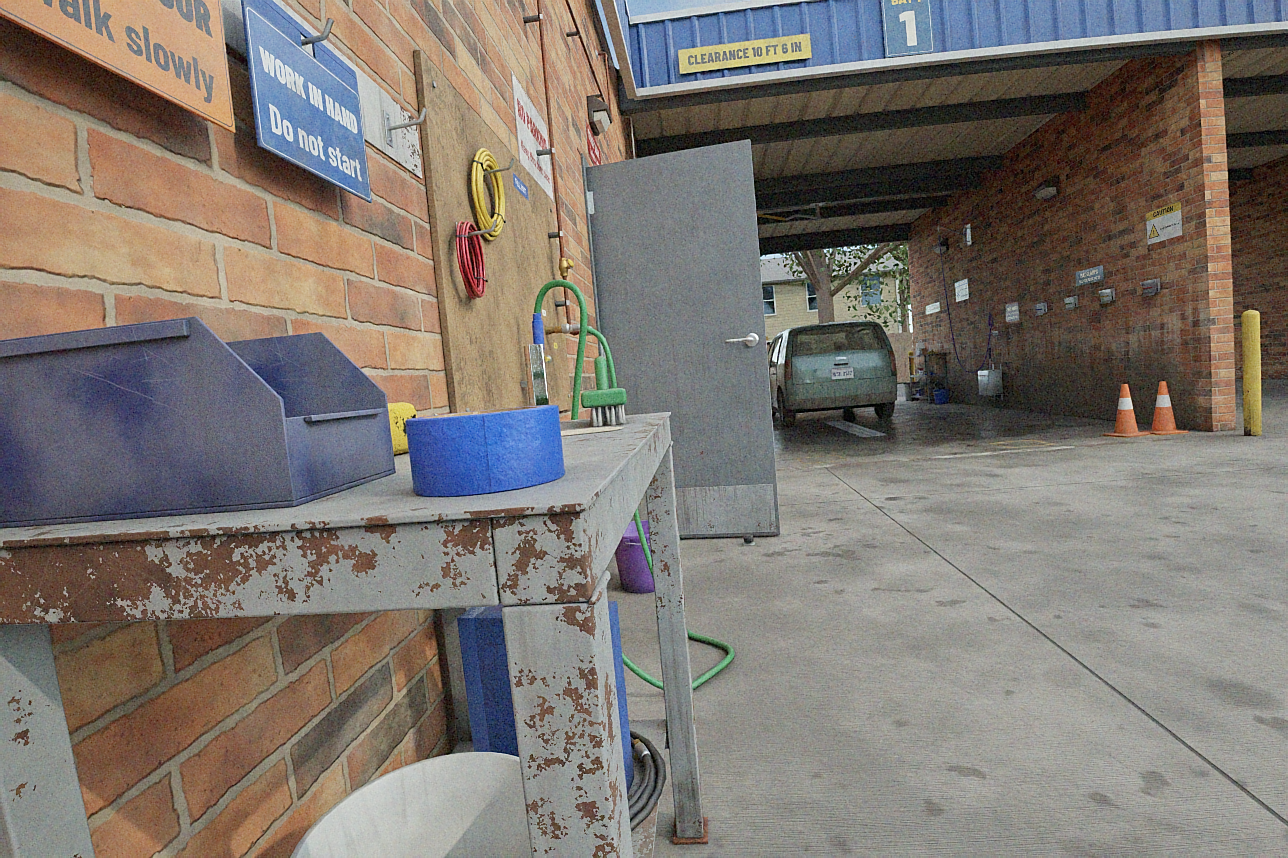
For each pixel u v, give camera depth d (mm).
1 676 379
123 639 536
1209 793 1096
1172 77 5205
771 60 5053
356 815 622
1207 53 4902
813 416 10636
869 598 2233
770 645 1926
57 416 386
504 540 326
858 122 6667
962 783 1209
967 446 5648
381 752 931
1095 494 3420
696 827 1124
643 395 3262
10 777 377
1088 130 6445
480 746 961
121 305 562
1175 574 2153
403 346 1116
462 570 329
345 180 881
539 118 2300
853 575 2493
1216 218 5006
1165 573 2173
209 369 378
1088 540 2634
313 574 337
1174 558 2310
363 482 467
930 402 11086
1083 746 1278
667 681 1105
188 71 602
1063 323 7271
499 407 1559
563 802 336
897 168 8506
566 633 327
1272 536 2429
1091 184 6493
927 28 4925
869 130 6624
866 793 1211
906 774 1255
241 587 342
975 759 1278
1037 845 1030
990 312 9132
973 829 1085
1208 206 5004
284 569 339
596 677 329
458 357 1321
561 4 2951
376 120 1066
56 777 405
